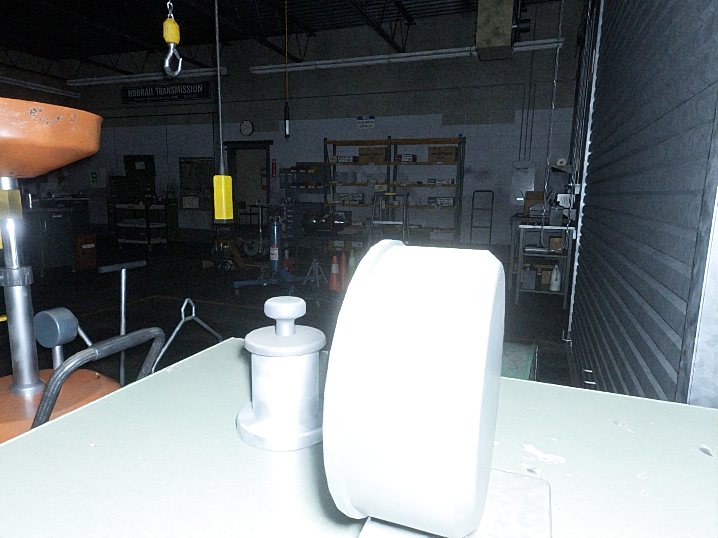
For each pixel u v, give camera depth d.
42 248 6.301
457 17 8.013
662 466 0.296
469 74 8.082
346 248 8.882
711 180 0.836
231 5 7.800
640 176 1.566
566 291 4.980
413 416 0.137
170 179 10.677
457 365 0.135
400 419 0.138
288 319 0.314
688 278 0.989
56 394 0.908
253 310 4.746
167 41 1.731
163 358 3.372
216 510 0.248
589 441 0.324
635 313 1.466
